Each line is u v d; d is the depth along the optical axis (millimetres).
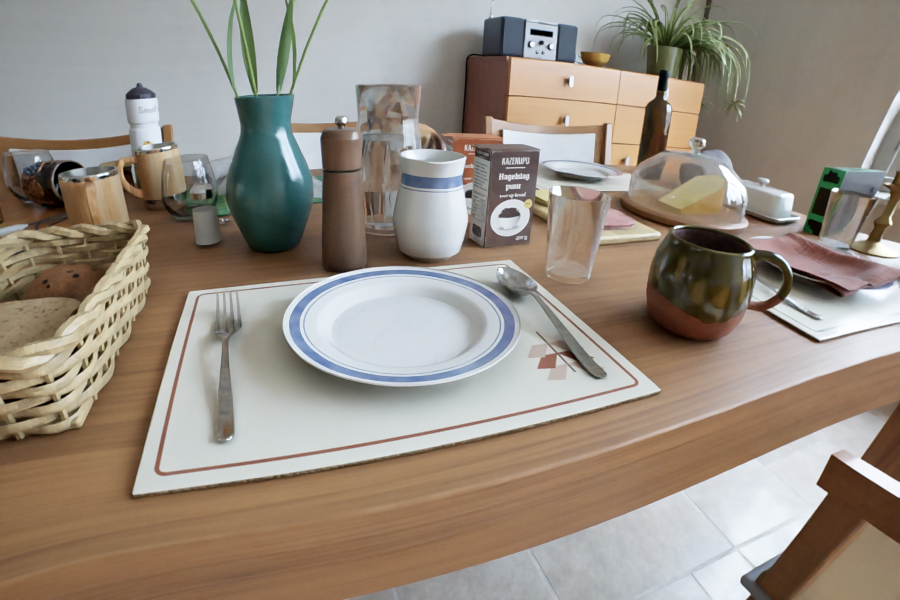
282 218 567
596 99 1772
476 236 662
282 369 367
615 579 946
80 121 1569
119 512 235
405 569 327
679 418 337
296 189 564
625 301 518
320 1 1680
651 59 1946
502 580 949
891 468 807
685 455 363
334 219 526
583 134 1371
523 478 288
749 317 495
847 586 492
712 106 2299
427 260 595
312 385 351
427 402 341
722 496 1154
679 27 1784
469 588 930
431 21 1853
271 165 540
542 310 480
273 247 593
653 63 1943
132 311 412
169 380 342
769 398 369
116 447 279
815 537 442
